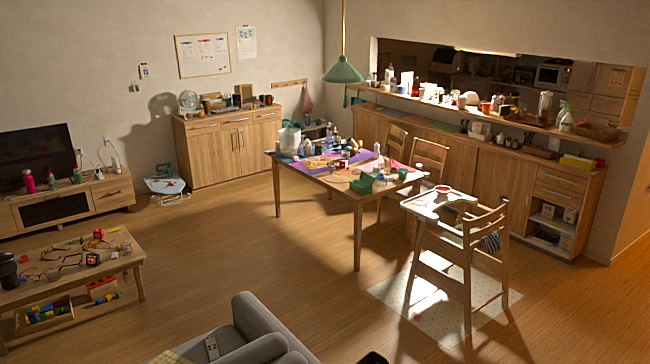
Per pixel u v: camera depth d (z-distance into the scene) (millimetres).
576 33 3541
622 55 3334
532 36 3815
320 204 4858
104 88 4529
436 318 3191
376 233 4288
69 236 4242
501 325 3130
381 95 5415
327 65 6086
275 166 4343
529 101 6139
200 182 5069
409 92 4893
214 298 3398
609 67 5082
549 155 3712
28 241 4161
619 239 3750
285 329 2297
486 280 3603
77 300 3382
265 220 4526
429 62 7448
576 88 5413
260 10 5301
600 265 3804
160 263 3827
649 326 3130
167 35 4742
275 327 2305
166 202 4903
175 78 4934
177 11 4729
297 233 4288
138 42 4589
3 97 4048
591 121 5374
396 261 3852
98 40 4364
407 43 6989
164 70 4835
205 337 2434
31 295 2809
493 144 4093
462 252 2912
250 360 1867
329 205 4836
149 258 3897
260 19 5337
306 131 5919
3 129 4122
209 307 3303
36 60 4111
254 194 5091
